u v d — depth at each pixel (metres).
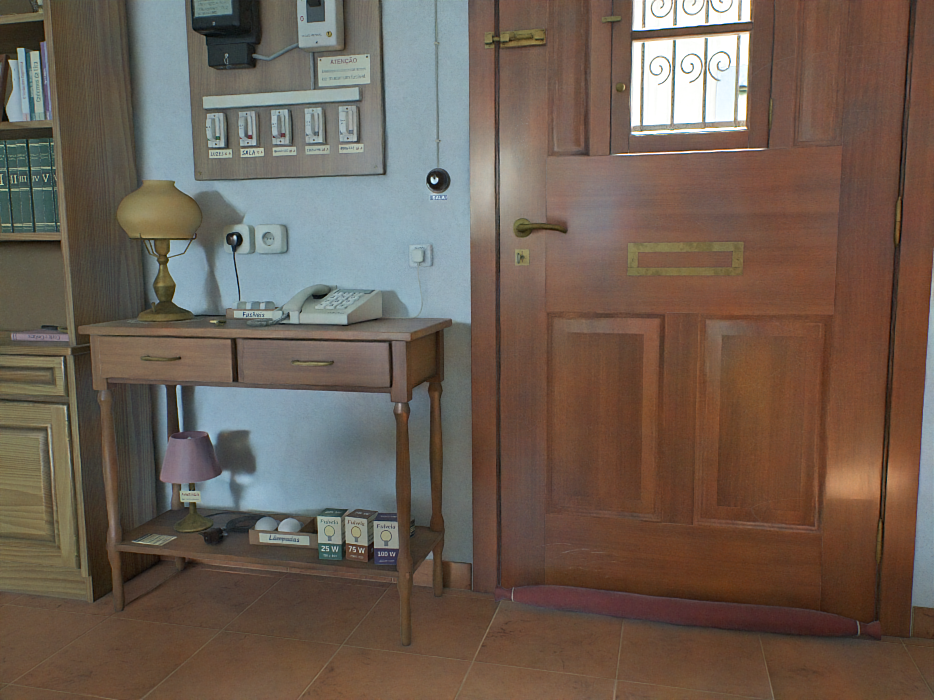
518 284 2.129
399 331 1.840
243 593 2.265
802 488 2.016
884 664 1.859
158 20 2.298
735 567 2.078
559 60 2.039
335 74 2.159
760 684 1.777
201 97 2.268
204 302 2.375
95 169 2.186
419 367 1.987
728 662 1.870
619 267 2.057
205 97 2.241
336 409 2.310
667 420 2.075
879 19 1.841
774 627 1.986
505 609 2.148
